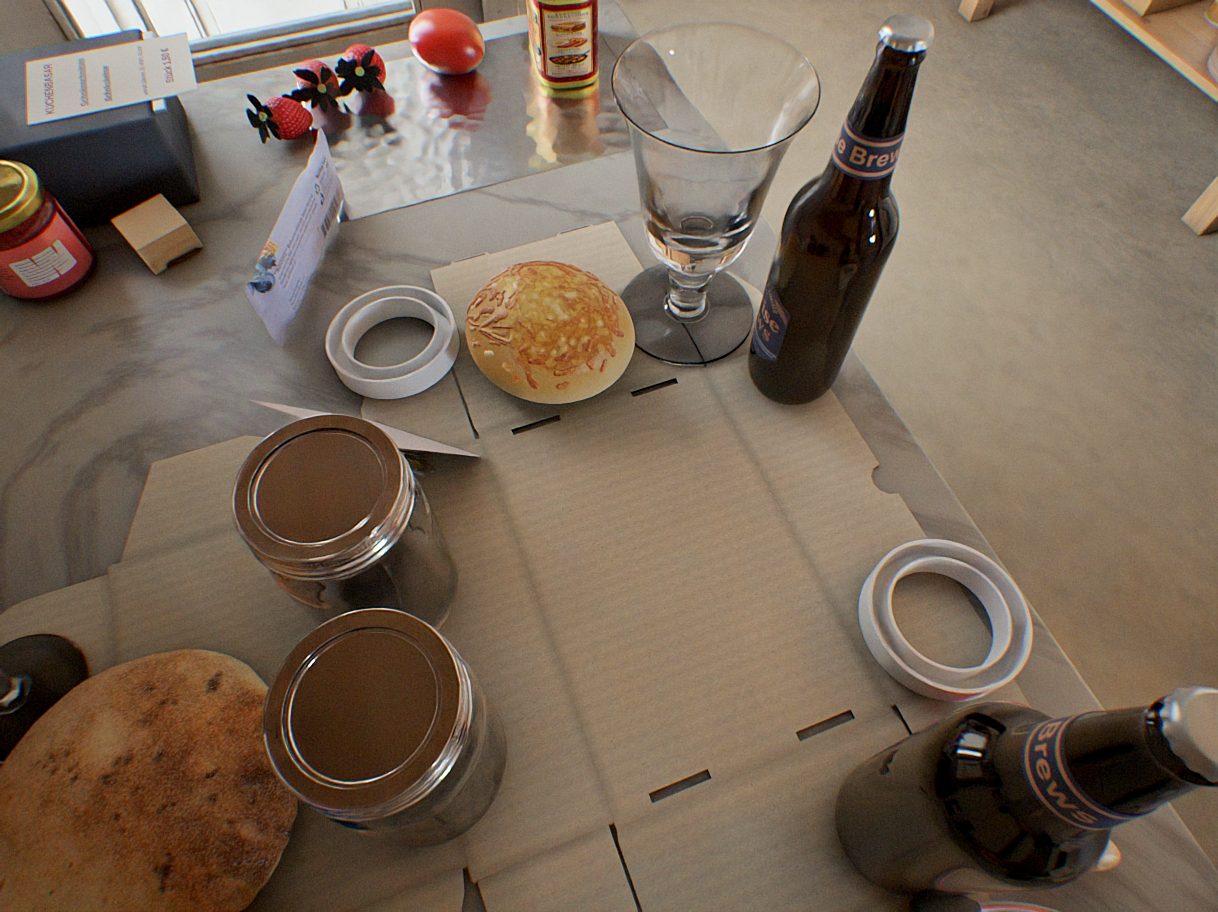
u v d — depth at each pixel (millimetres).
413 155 643
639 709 413
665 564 455
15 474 490
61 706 392
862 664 425
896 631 415
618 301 509
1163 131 1818
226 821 358
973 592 445
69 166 555
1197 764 175
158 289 568
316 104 651
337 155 643
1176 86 1902
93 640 433
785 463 490
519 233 597
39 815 355
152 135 558
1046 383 1454
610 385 521
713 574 452
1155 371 1468
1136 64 1947
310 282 572
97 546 465
